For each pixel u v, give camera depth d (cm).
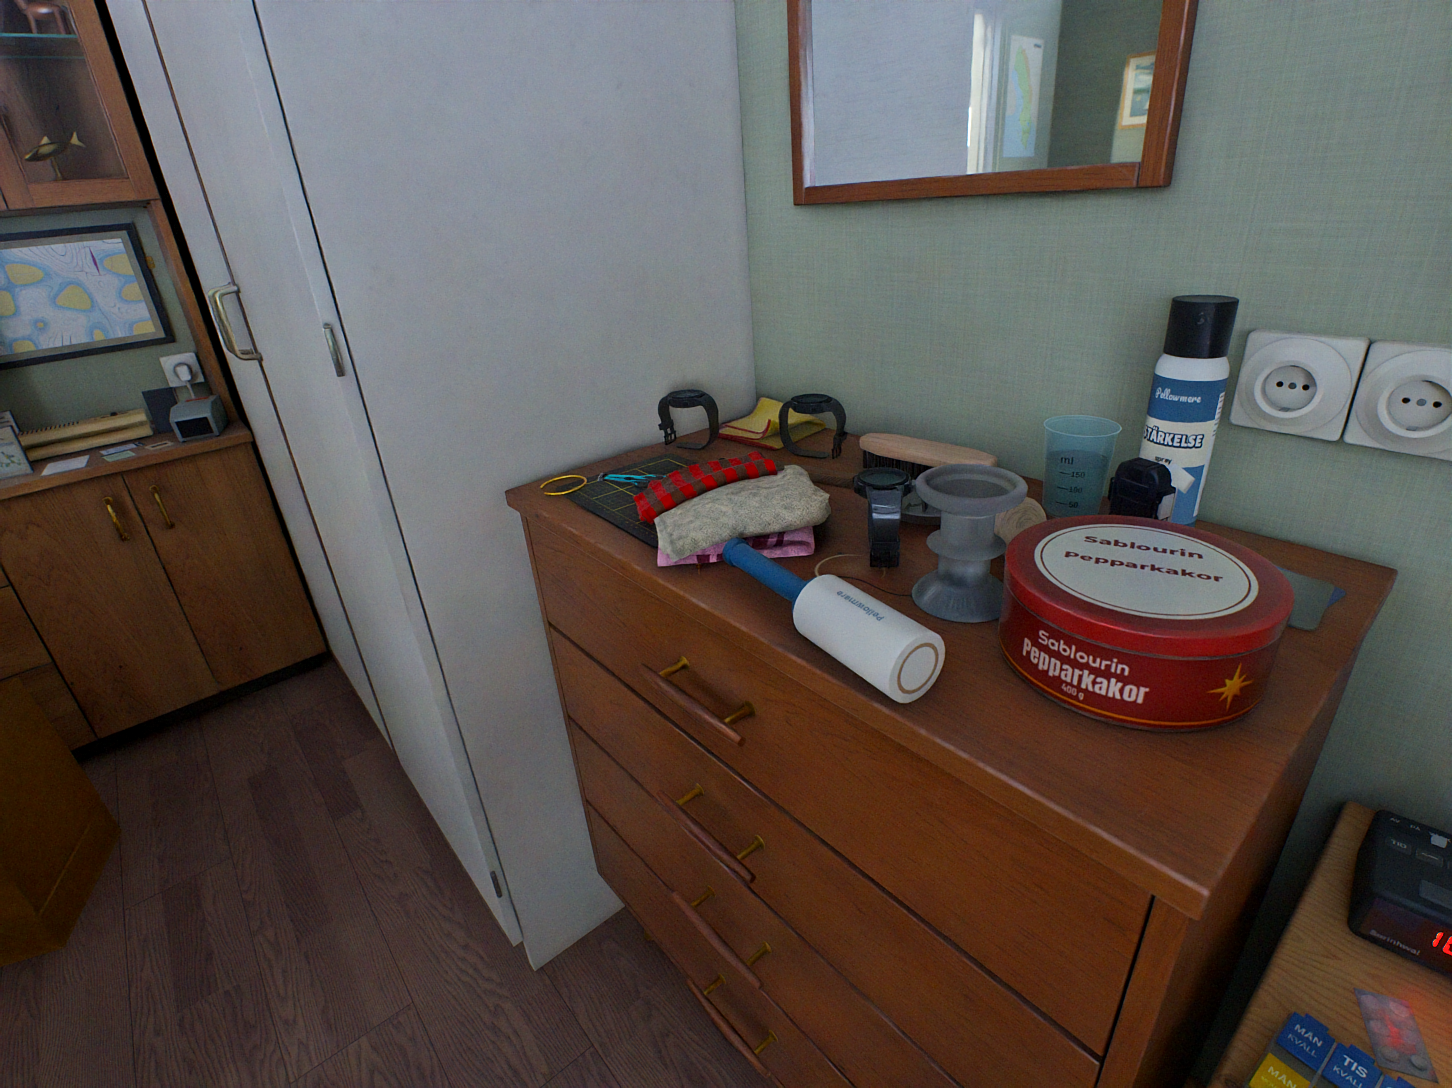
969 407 86.3
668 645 70.7
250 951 126.6
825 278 96.9
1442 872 52.3
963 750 42.9
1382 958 52.3
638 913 108.9
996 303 79.3
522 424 90.8
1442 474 55.0
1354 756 66.1
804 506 66.0
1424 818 63.2
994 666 50.1
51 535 156.5
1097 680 43.1
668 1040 108.9
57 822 135.7
